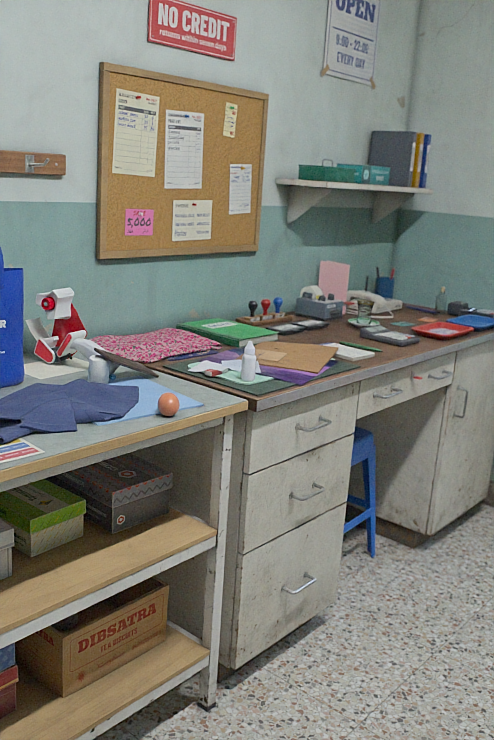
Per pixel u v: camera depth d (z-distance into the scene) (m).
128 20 1.867
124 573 1.436
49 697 1.519
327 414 1.855
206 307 2.318
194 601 1.837
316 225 2.671
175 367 1.782
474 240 2.893
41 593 1.343
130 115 1.916
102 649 1.571
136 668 1.629
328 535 1.990
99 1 1.791
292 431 1.751
